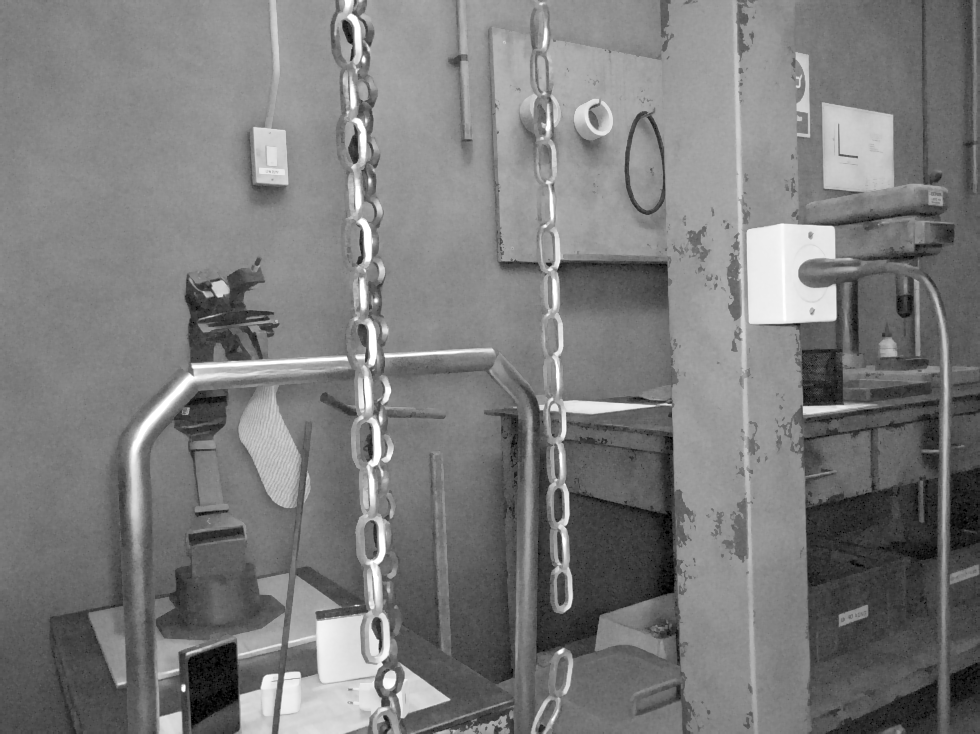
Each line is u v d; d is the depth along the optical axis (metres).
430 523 2.051
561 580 2.277
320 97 1.879
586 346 2.312
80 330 1.622
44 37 1.581
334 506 1.913
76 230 1.615
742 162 0.612
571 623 2.299
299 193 1.856
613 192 2.332
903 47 3.111
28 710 1.586
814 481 1.712
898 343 3.130
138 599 0.765
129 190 1.665
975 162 3.322
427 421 2.042
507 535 2.055
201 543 1.422
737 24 0.607
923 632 2.165
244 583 1.418
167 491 1.714
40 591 1.593
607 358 2.354
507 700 1.103
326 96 1.886
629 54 2.355
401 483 2.006
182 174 1.720
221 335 1.354
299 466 1.345
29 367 1.576
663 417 1.742
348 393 1.927
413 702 1.106
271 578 1.680
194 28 1.728
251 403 1.354
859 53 2.966
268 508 1.829
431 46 2.031
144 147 1.679
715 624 0.658
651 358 2.446
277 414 1.335
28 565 1.581
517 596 1.024
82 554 1.630
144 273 1.683
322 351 1.891
